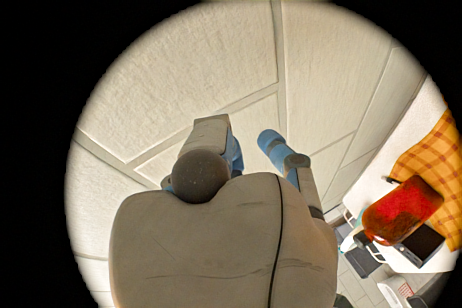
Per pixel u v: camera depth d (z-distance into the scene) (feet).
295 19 0.507
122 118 0.496
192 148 0.222
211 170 0.195
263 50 0.553
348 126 1.323
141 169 0.698
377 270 8.443
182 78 0.503
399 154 1.263
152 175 0.757
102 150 0.541
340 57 0.731
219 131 0.268
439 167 0.986
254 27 0.476
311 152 1.369
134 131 0.553
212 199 0.193
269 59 0.592
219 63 0.522
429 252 1.148
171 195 0.192
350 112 1.168
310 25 0.546
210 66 0.516
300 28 0.543
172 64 0.455
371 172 1.679
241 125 0.796
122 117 0.494
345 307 0.378
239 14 0.424
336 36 0.627
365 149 2.024
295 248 0.166
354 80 0.909
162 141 0.653
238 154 0.513
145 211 0.170
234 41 0.486
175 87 0.514
